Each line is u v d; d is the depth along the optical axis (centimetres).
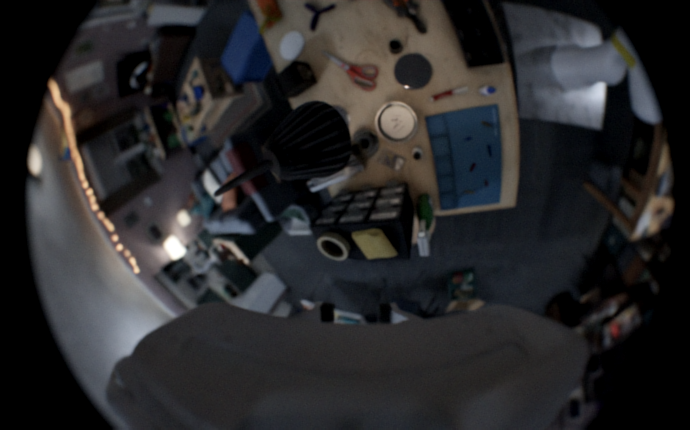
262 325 6.7
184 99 123.1
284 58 43.2
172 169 213.5
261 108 152.1
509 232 124.8
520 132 81.3
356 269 247.9
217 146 216.2
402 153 49.8
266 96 142.1
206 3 72.4
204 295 365.9
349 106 47.2
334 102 48.0
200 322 5.4
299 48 39.6
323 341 6.1
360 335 6.6
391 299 177.1
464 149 41.0
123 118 107.4
